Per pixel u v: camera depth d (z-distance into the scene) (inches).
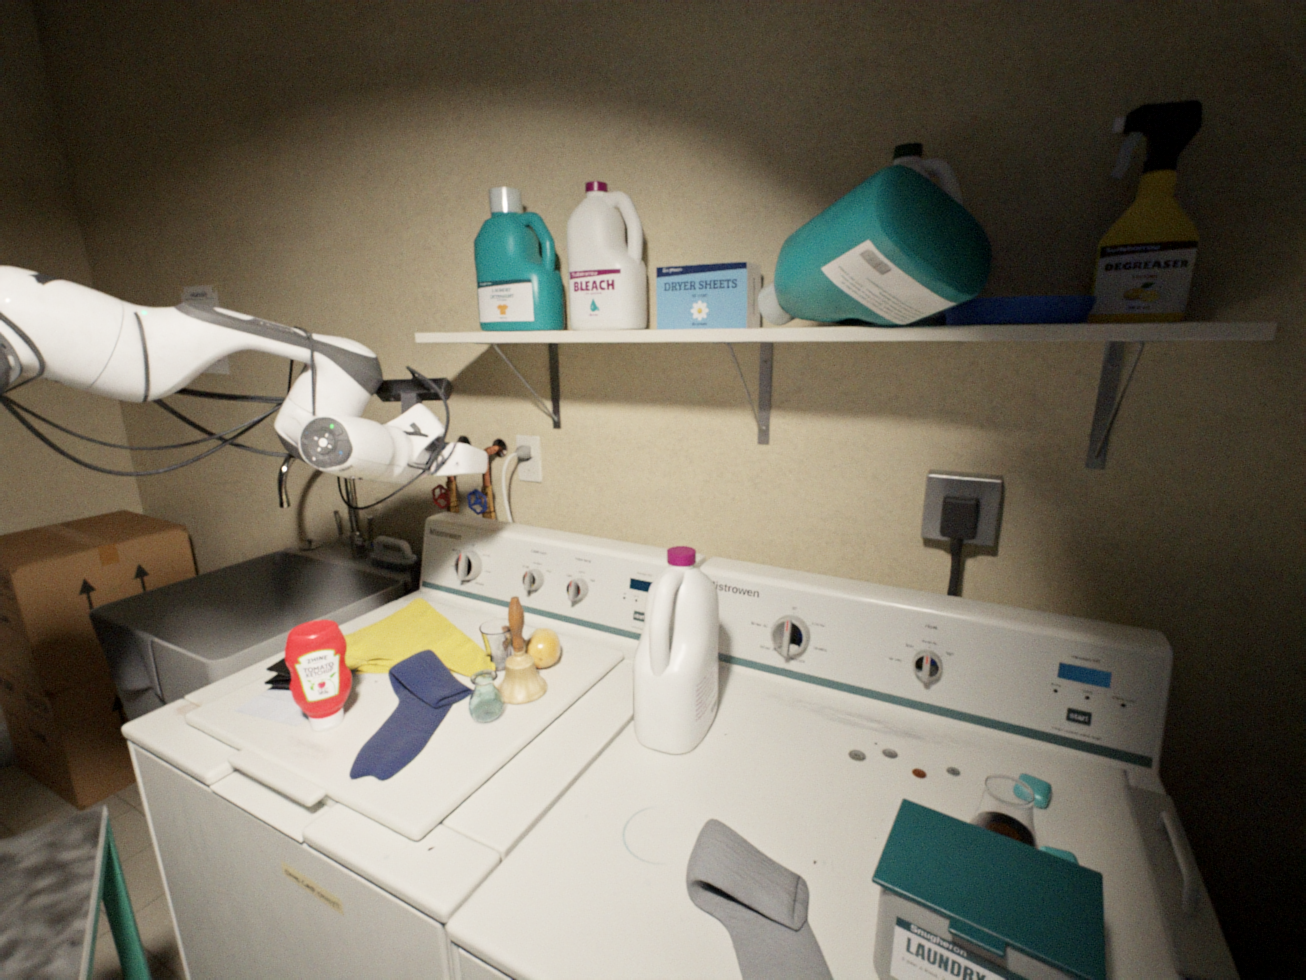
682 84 45.25
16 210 83.85
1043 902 20.15
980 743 35.00
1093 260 36.36
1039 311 30.42
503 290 49.77
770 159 43.53
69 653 77.10
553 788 31.92
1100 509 38.90
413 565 63.21
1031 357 38.85
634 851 27.98
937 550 44.01
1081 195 35.97
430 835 29.01
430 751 33.59
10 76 82.03
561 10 48.36
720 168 45.29
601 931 24.26
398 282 62.80
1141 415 36.90
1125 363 36.71
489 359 59.42
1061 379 38.37
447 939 25.76
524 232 49.65
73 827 32.97
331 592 71.73
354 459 32.91
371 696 38.78
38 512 89.06
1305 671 35.93
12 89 82.32
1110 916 24.63
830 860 27.39
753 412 45.59
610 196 45.69
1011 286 38.53
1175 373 35.74
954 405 41.48
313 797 30.58
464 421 62.72
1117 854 27.53
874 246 27.28
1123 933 23.94
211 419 84.70
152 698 56.99
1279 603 35.81
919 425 42.77
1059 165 36.14
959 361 40.77
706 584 35.04
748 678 41.83
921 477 43.45
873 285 29.42
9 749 88.45
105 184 84.29
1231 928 40.56
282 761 32.98
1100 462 38.23
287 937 33.15
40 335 24.73
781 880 25.56
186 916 39.68
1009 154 37.13
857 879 26.42
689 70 44.80
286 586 75.50
